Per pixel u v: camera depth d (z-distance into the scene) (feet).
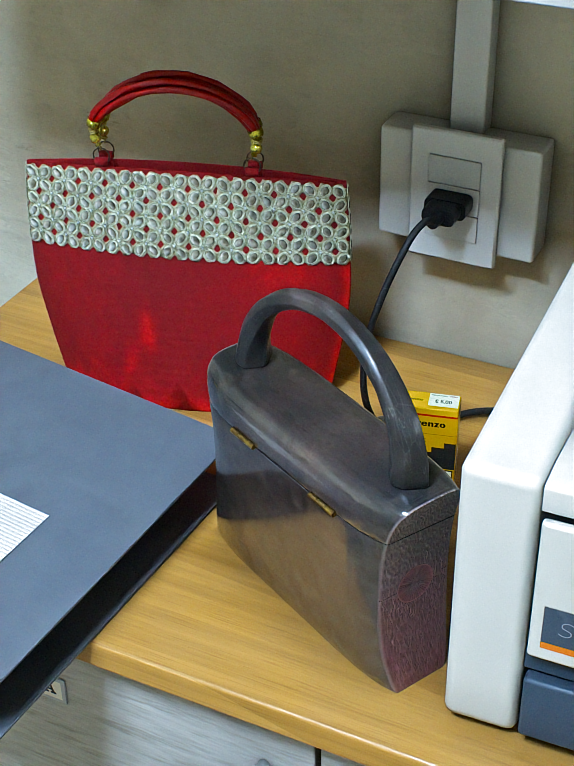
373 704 3.058
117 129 4.346
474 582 2.765
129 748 3.503
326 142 4.029
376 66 3.829
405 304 4.204
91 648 3.238
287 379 3.187
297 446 3.007
